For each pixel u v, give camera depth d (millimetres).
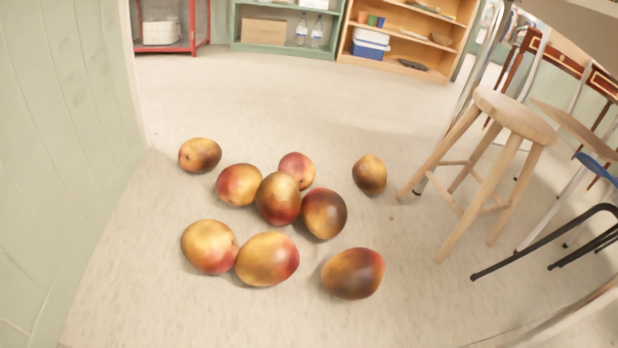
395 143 1180
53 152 385
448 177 1045
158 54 1734
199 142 756
